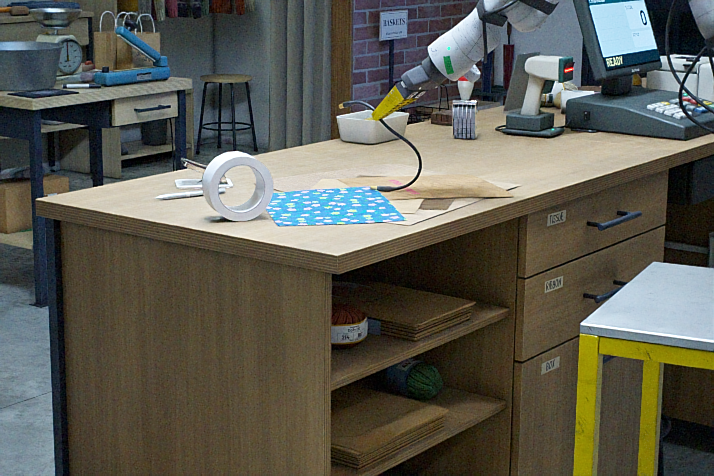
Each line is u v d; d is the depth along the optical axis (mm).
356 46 6509
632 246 2990
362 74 6578
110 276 2464
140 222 2367
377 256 2214
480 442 2766
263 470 2328
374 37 6610
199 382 2380
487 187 2628
